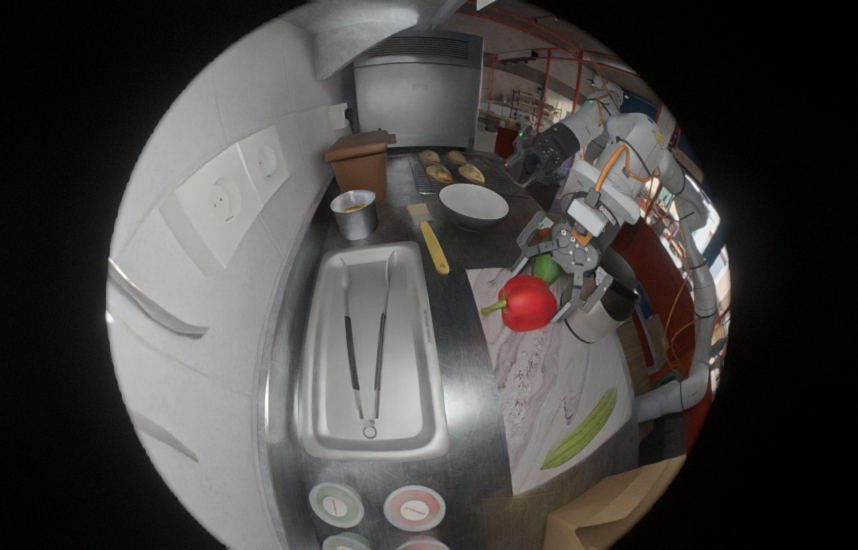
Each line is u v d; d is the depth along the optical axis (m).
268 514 0.071
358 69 0.343
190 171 0.057
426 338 0.248
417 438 0.194
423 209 0.416
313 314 0.265
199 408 0.069
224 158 0.076
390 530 0.121
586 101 0.149
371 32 0.126
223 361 0.118
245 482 0.076
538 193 1.453
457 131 0.620
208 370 0.095
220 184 0.090
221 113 0.057
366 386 0.230
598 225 0.111
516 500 0.137
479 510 0.136
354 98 0.591
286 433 0.163
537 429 0.190
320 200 0.351
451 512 0.138
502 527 0.113
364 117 0.532
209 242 0.084
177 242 0.065
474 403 0.220
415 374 0.239
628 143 0.078
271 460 0.117
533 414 0.202
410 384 0.232
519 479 0.154
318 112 0.295
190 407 0.059
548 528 0.085
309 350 0.235
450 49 0.289
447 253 0.355
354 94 0.578
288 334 0.225
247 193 0.121
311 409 0.195
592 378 0.217
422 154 0.555
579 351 0.244
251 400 0.144
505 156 1.932
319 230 0.352
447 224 0.402
